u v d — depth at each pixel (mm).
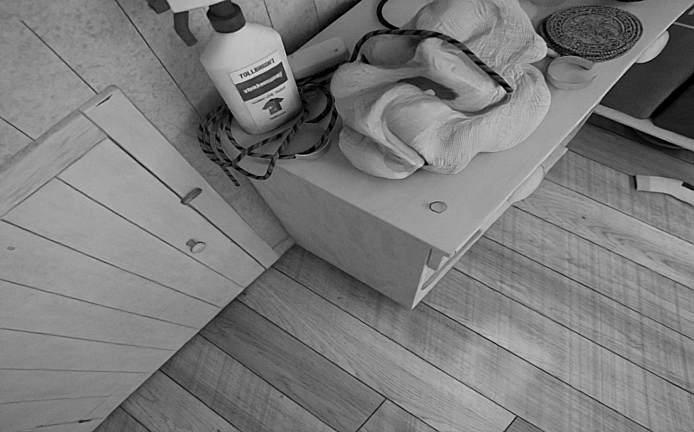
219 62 496
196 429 1150
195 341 1251
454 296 1237
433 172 560
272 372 1195
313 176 599
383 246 727
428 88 519
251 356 1218
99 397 1068
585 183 1348
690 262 1215
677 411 1066
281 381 1182
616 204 1309
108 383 1055
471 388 1133
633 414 1070
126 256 782
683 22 1001
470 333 1190
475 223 547
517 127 544
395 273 863
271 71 538
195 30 590
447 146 533
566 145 1412
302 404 1153
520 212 1327
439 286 1253
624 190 1326
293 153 618
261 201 1041
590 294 1204
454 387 1137
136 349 1046
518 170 573
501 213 1239
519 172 572
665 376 1099
